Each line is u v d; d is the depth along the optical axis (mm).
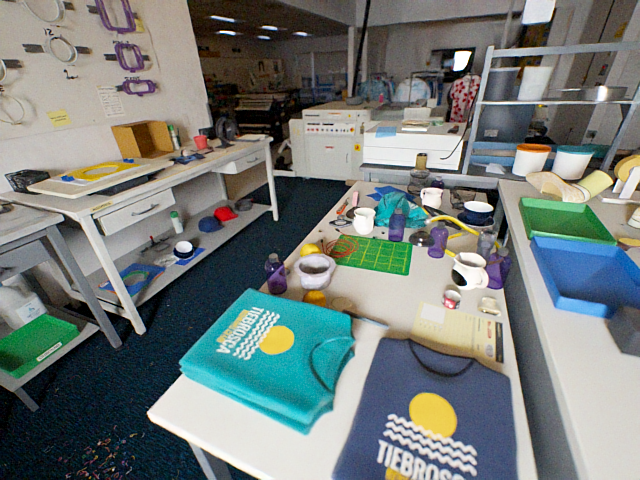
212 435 571
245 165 2530
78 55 1883
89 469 1236
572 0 5044
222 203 3221
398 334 768
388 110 3414
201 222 2623
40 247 1334
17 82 1644
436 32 8523
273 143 6170
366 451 503
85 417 1428
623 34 3776
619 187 1248
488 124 2790
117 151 2214
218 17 7834
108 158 2163
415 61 9059
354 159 3820
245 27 9353
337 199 3702
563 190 1199
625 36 3751
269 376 613
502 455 487
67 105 1873
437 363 658
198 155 2187
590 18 4907
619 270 830
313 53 13597
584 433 476
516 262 961
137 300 1866
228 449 548
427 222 1178
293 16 7889
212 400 632
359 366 690
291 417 570
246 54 13018
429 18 5906
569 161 1445
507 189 1400
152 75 2357
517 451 492
